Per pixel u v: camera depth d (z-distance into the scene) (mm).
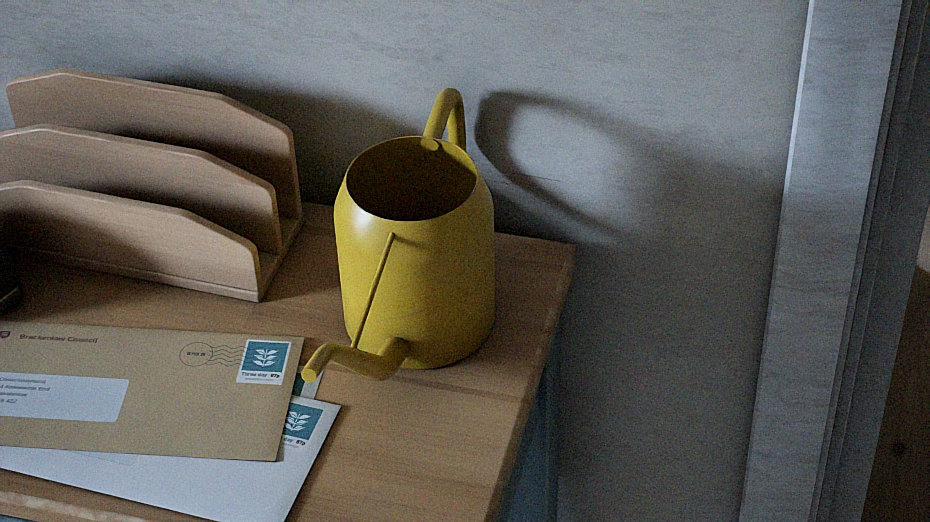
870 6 1041
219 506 1049
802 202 1151
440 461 1075
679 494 1414
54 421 1101
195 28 1205
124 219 1165
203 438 1087
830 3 1041
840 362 1264
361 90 1204
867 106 1092
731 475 1382
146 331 1159
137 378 1127
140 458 1078
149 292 1193
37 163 1211
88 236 1188
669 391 1333
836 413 1346
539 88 1163
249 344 1147
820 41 1061
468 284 1095
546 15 1120
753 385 1305
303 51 1194
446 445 1084
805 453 1327
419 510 1046
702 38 1101
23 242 1213
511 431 1092
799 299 1212
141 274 1197
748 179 1170
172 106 1190
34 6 1230
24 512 1067
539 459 1327
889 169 1171
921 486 2066
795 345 1244
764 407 1295
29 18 1239
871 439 1467
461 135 1186
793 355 1251
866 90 1084
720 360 1296
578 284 1279
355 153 1247
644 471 1406
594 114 1166
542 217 1243
